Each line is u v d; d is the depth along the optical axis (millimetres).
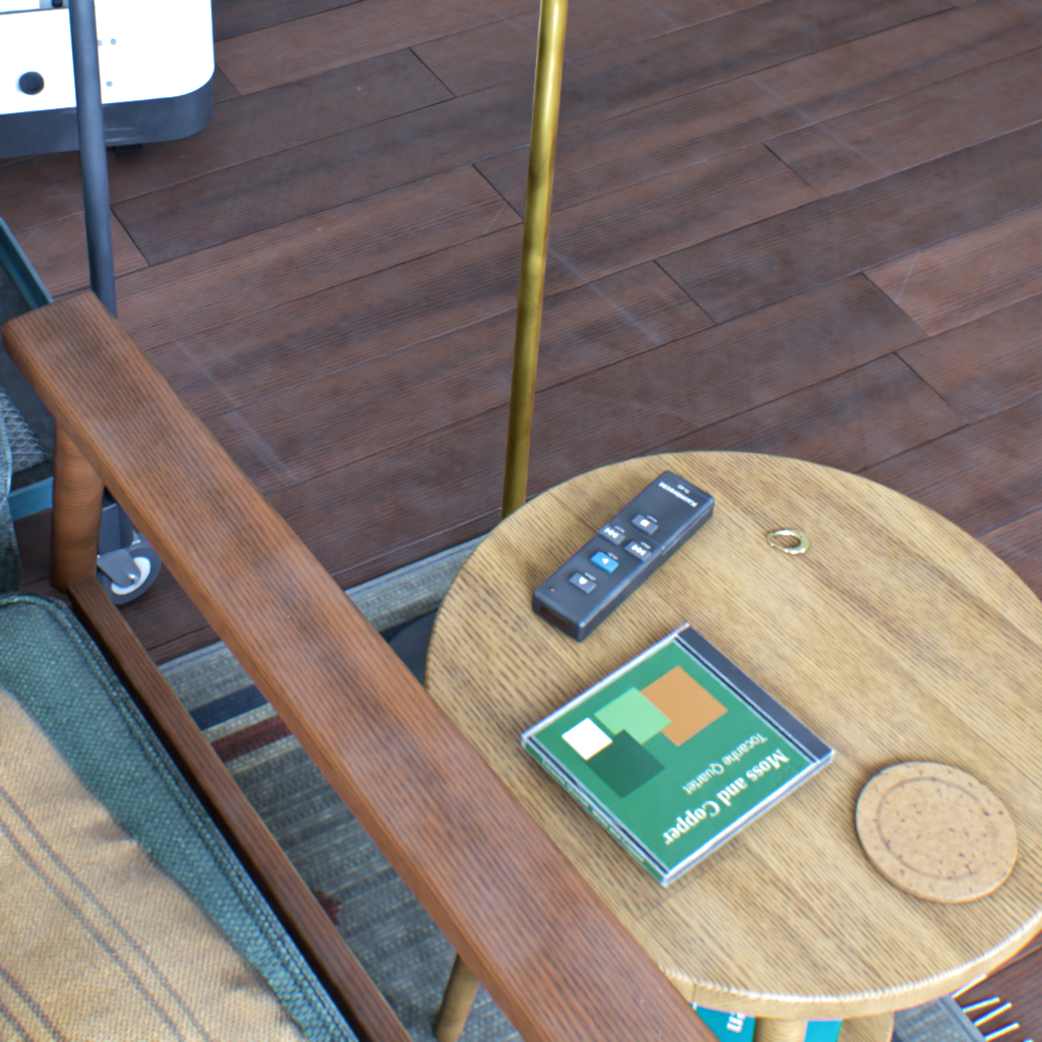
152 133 2546
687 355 2334
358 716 1196
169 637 2009
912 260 2470
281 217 2515
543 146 1532
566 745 1262
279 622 1254
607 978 1058
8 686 1401
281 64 2769
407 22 2852
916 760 1267
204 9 2484
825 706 1299
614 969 1062
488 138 2646
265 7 2874
